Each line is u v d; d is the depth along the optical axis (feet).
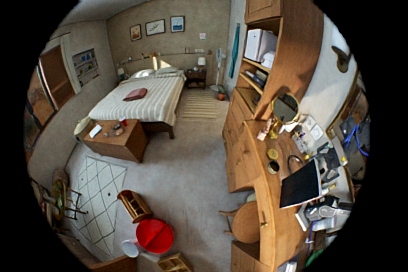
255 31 1.325
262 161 1.371
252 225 1.337
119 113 3.586
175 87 4.964
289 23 0.479
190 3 3.698
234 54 5.176
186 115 6.021
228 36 5.953
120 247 1.242
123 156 3.435
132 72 7.951
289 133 1.800
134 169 3.612
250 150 1.854
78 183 2.390
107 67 6.336
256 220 1.400
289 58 0.964
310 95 1.218
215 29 5.588
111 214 2.096
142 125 4.120
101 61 5.261
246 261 0.715
